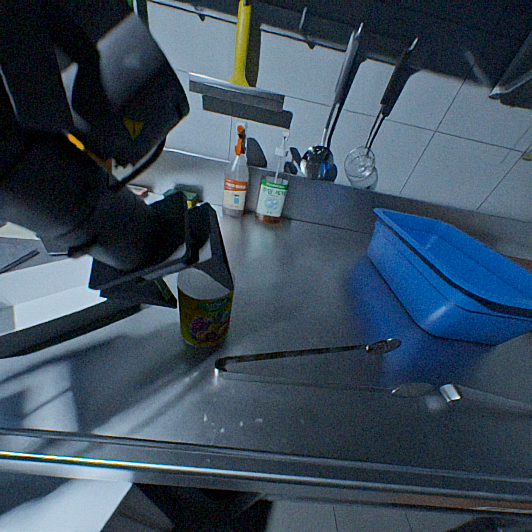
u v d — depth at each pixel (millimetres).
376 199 723
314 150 611
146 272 177
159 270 178
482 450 264
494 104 577
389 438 256
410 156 658
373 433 257
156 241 174
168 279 406
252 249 552
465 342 416
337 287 486
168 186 720
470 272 523
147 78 109
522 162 658
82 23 93
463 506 243
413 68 536
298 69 548
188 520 717
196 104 598
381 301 473
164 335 310
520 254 833
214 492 777
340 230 775
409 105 584
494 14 482
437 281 384
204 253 180
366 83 560
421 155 655
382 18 491
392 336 393
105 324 307
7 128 97
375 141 637
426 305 408
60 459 182
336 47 518
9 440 185
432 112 592
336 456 232
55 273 326
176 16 500
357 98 579
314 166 636
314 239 671
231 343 320
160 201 199
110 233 143
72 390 236
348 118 606
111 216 139
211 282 272
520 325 373
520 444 278
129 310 334
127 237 153
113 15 97
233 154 671
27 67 85
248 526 730
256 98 548
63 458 183
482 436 277
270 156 671
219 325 290
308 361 319
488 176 685
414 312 437
